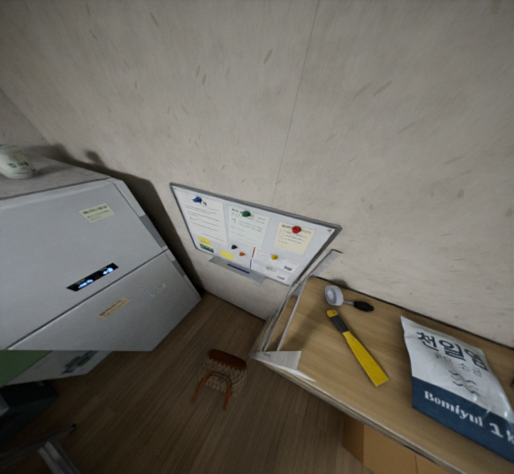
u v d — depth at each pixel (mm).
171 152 460
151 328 1107
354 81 215
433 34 169
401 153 247
